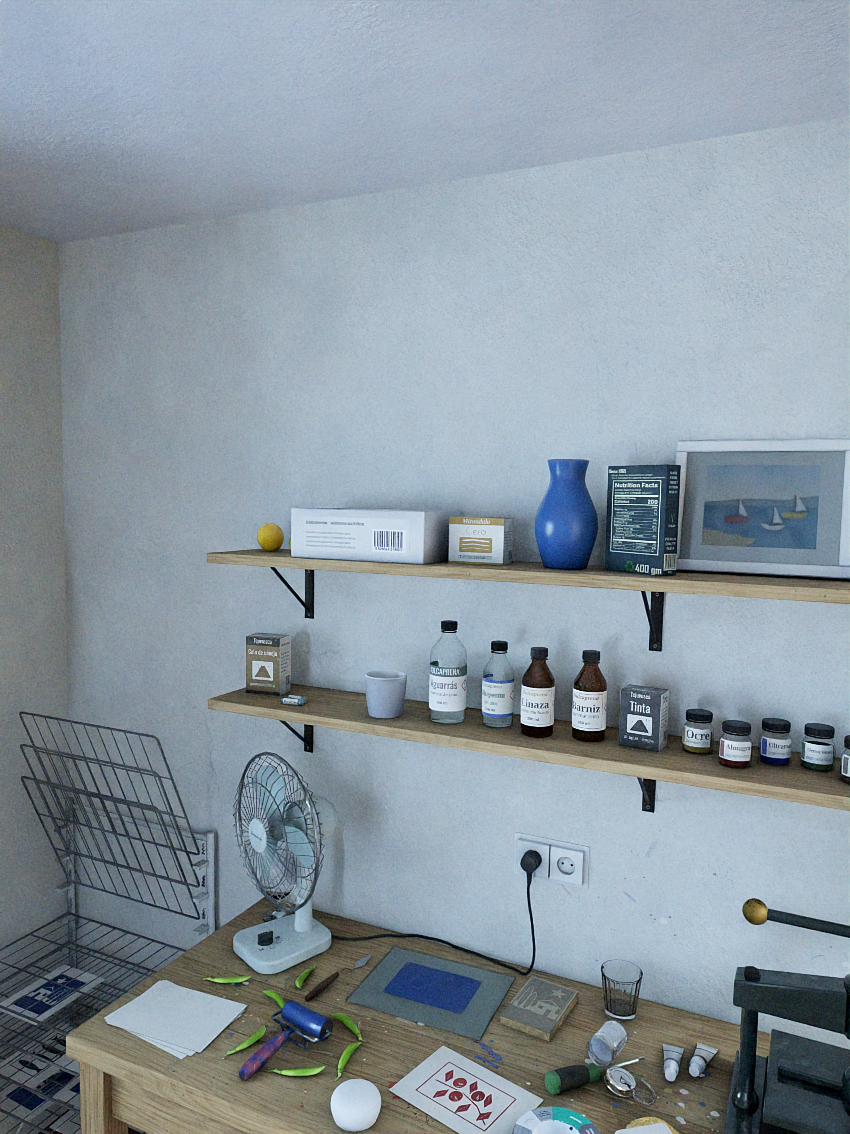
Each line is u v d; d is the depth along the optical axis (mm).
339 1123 1296
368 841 1918
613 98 1351
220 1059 1453
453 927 1838
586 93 1336
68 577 2276
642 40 1179
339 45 1206
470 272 1708
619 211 1571
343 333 1848
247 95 1363
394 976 1712
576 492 1504
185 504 2079
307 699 1790
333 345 1861
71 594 2276
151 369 2094
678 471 1419
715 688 1559
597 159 1581
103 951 2325
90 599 2246
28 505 2163
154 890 2223
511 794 1755
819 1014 1255
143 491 2136
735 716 1547
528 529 1695
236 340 1975
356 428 1851
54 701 2271
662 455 1570
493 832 1779
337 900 1968
